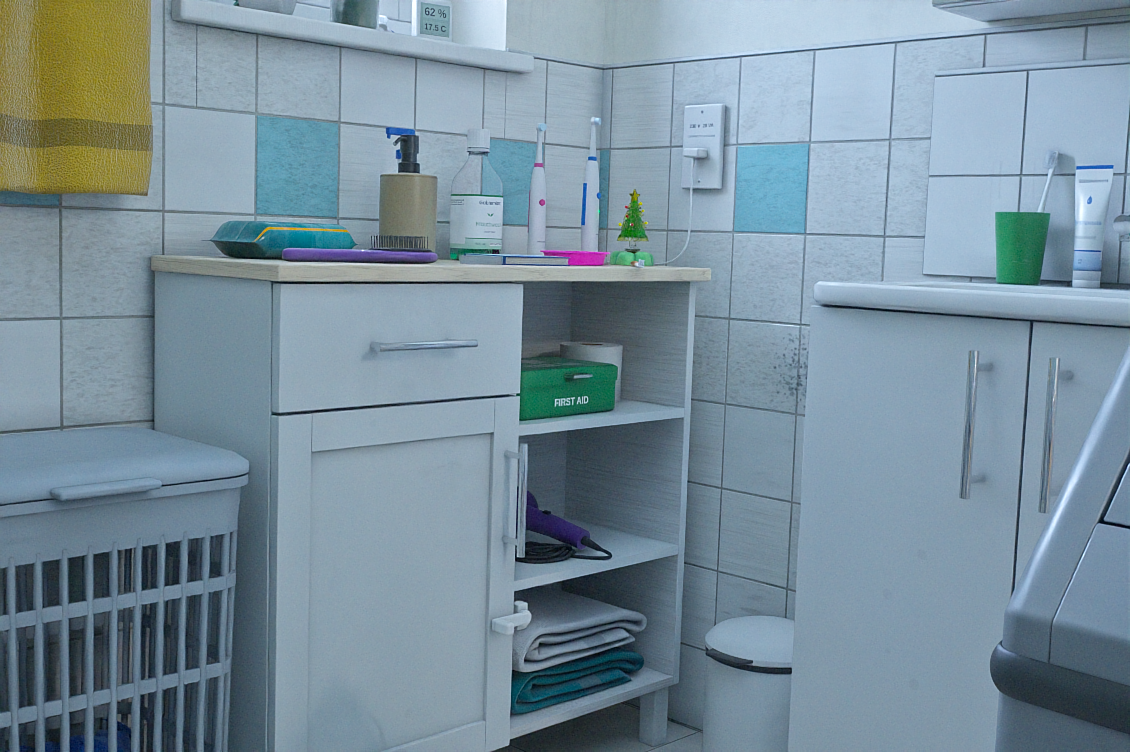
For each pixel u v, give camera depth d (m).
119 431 1.741
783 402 2.213
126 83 1.714
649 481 2.313
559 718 2.099
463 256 1.930
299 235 1.835
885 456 1.593
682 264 2.355
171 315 1.827
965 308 1.496
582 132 2.446
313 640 1.730
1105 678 0.803
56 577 1.806
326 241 1.874
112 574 1.503
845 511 1.637
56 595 1.809
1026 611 0.842
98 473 1.477
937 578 1.551
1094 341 1.405
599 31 2.459
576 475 2.441
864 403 1.610
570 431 2.447
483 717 1.961
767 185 2.215
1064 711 0.820
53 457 1.534
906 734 1.591
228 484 1.587
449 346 1.780
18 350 1.739
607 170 2.473
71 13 1.663
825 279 2.142
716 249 2.298
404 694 1.850
